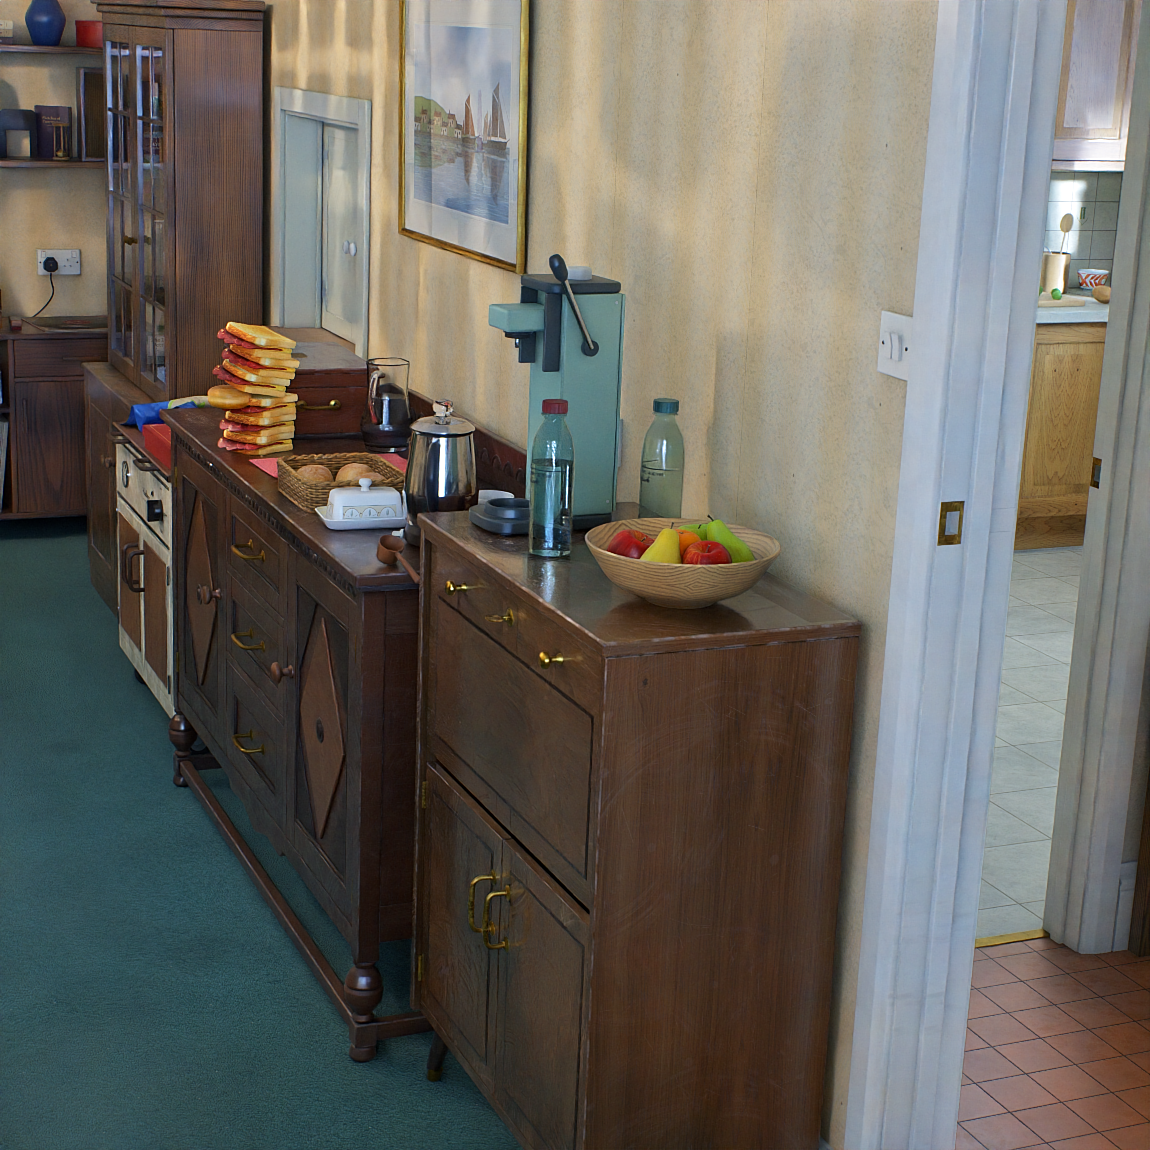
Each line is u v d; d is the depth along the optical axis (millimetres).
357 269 5052
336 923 3832
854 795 3044
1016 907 4562
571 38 3813
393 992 4041
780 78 3108
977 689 2888
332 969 3975
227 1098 3622
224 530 4445
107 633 6267
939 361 2742
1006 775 5380
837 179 2975
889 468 2896
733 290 3291
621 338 3344
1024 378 2786
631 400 3673
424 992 3661
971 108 2655
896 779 2902
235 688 4450
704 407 3411
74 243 7444
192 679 4853
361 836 3648
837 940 3118
